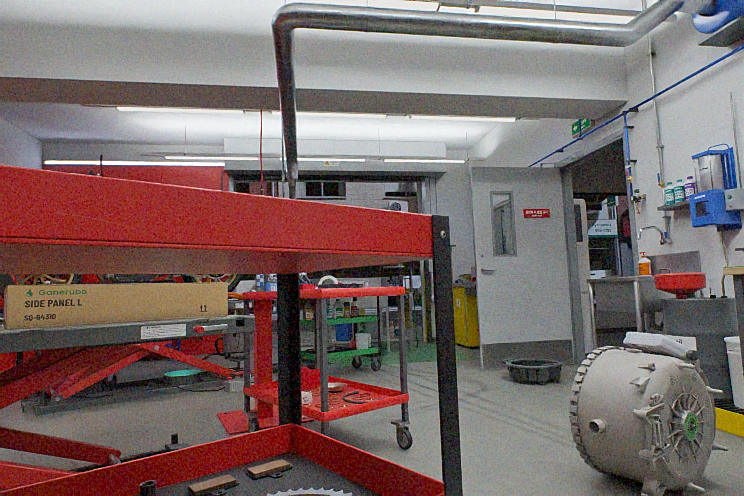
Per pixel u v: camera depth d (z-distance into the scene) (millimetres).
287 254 470
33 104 5281
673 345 1853
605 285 3472
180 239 383
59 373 1659
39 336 1505
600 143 4252
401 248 545
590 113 4155
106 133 6273
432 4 2957
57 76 3178
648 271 3615
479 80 3691
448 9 3710
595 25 2611
